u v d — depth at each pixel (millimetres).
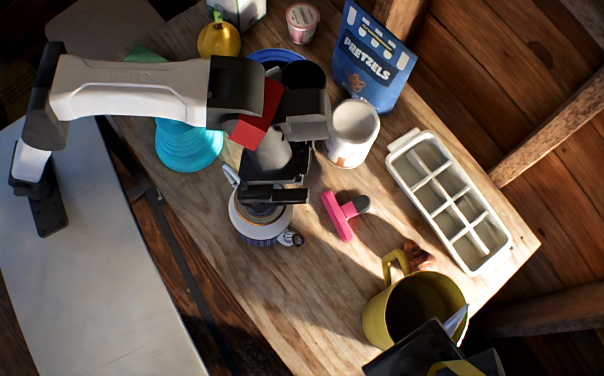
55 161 861
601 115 750
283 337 829
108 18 1485
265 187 669
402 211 913
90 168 862
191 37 999
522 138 1007
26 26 1785
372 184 925
